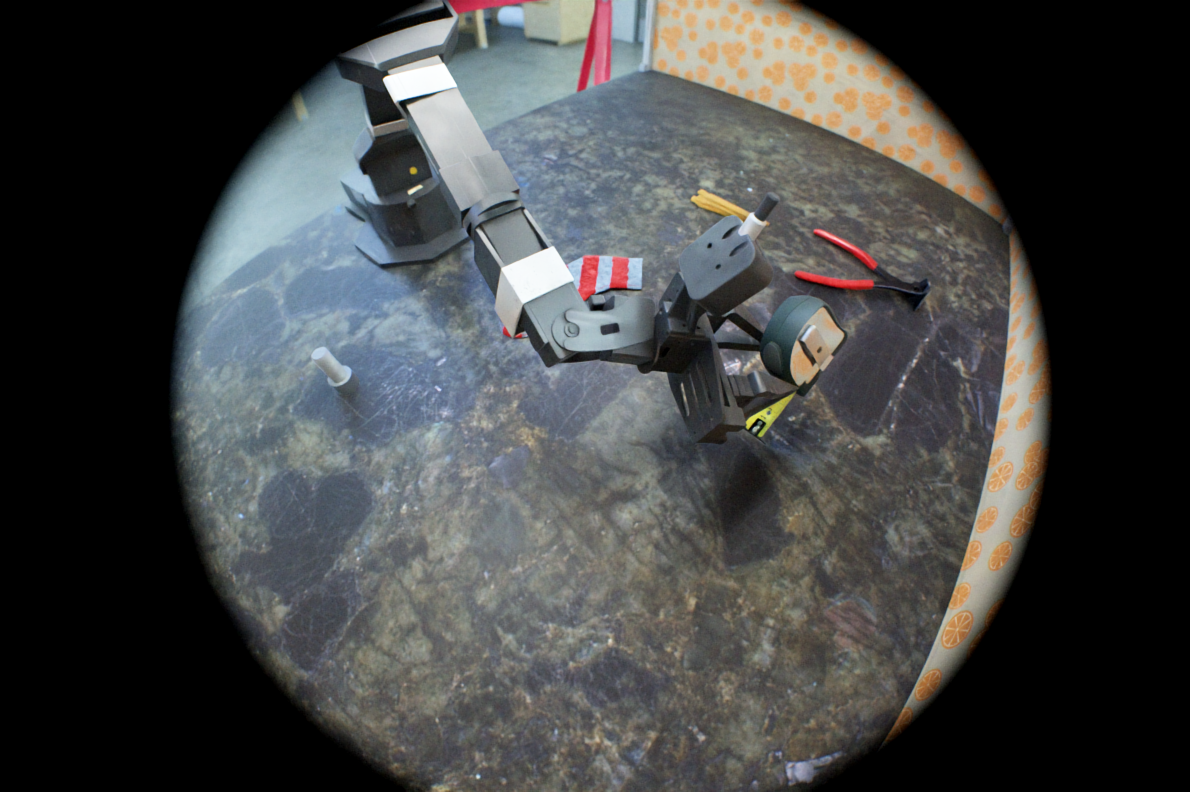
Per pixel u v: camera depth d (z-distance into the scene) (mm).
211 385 450
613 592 346
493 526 374
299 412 433
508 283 250
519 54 3585
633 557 363
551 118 844
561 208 648
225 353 479
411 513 378
